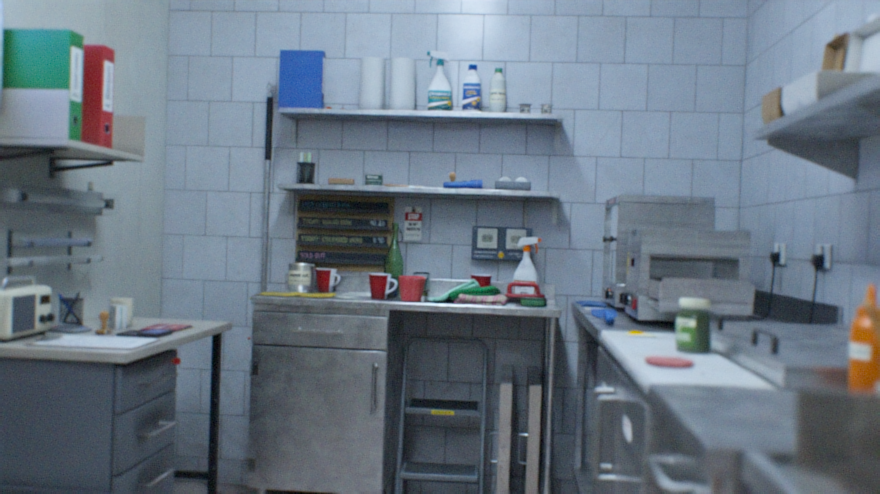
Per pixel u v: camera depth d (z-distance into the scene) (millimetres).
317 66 3588
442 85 3547
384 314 3244
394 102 3538
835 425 1026
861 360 1446
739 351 1849
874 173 2240
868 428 1023
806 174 2763
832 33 2581
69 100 2418
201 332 2904
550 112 3504
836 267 2478
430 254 3687
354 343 3234
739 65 3558
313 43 3717
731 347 1918
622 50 3599
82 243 2949
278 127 3737
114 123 2899
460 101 3664
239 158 3755
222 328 3115
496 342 3668
